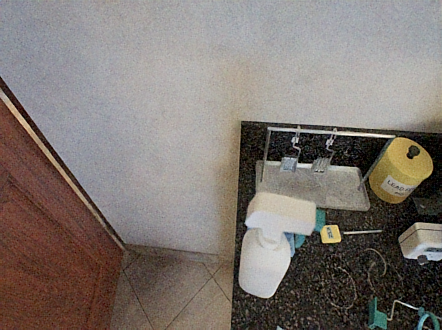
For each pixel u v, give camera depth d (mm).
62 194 889
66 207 911
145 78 562
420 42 432
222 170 777
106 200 1018
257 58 496
